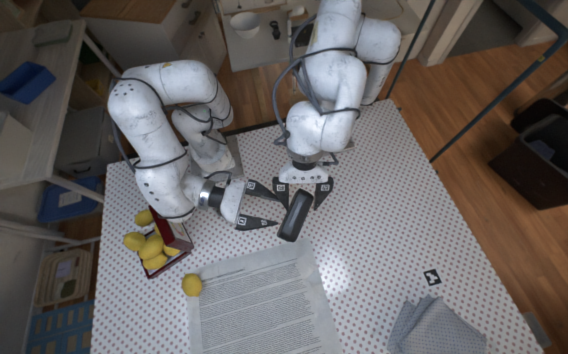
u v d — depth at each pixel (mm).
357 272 724
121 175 899
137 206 842
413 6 1887
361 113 990
